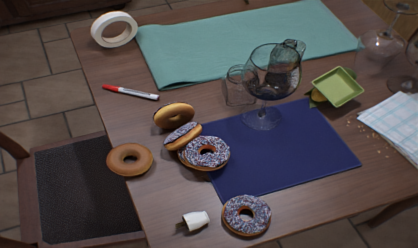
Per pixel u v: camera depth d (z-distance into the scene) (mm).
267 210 759
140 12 2278
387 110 933
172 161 857
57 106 1858
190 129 816
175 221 775
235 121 917
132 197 806
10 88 1925
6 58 2048
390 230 1503
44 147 1205
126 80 999
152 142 886
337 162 852
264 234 760
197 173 839
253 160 854
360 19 1146
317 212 788
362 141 890
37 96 1895
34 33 2165
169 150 874
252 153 865
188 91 977
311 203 799
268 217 752
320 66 1031
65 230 1037
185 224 756
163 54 1021
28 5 2023
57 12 2126
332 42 1074
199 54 1047
